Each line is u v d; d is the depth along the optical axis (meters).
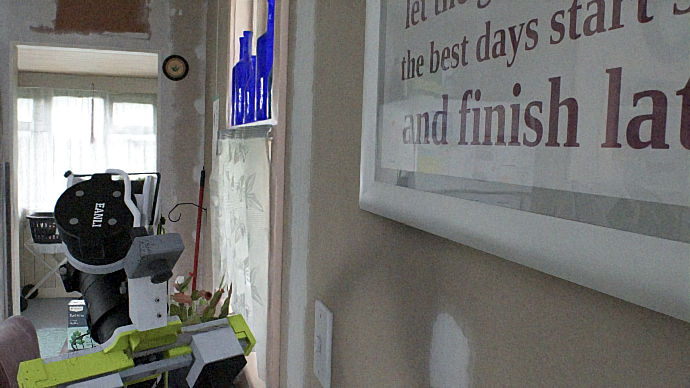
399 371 0.608
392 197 0.590
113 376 0.438
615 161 0.306
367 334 0.704
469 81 0.455
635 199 0.292
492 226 0.408
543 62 0.365
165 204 3.560
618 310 0.315
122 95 5.442
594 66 0.321
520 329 0.403
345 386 0.786
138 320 0.462
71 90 5.373
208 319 1.577
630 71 0.296
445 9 0.494
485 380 0.446
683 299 0.253
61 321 4.774
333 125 0.852
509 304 0.416
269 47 2.042
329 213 0.868
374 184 0.649
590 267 0.311
